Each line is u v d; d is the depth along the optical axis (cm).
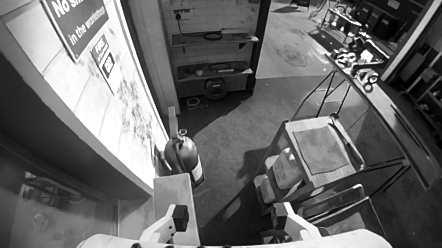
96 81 27.1
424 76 218.4
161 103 182.7
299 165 72.9
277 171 103.9
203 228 131.6
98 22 26.7
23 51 11.3
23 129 16.2
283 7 533.8
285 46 330.0
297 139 78.1
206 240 125.9
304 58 306.4
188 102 214.3
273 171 112.1
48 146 20.5
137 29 112.3
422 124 225.7
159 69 147.4
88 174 30.6
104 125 28.9
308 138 78.8
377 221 62.7
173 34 149.9
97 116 26.7
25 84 12.0
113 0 35.1
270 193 121.8
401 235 121.6
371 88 143.6
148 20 109.3
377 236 7.6
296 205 146.2
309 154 73.5
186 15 134.4
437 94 193.6
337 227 65.3
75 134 20.2
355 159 72.8
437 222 123.5
